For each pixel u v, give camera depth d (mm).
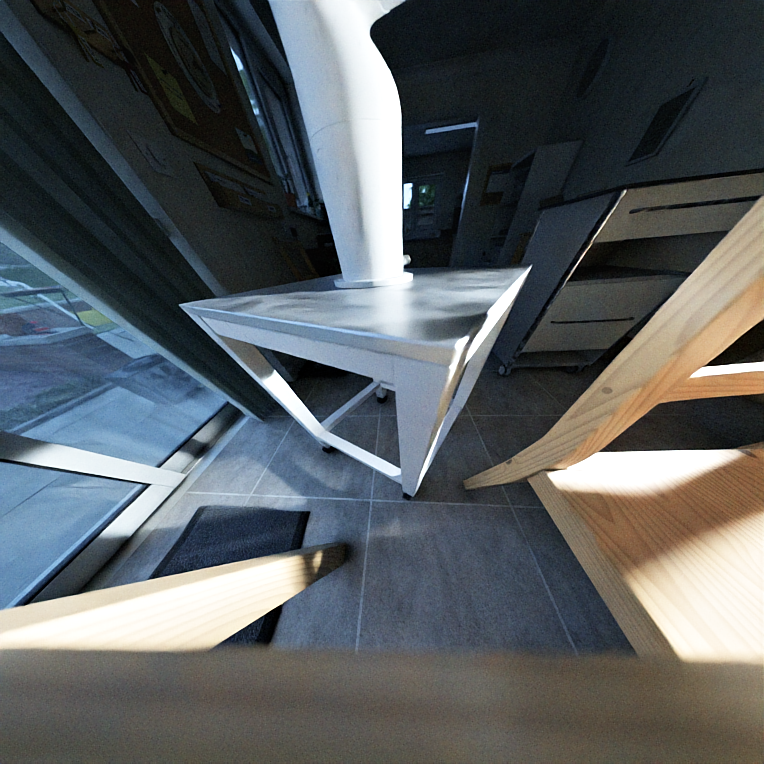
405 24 1410
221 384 722
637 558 194
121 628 109
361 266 249
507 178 2152
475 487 534
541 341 885
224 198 743
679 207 495
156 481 639
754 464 257
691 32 1053
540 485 296
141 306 520
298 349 187
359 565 489
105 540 527
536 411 866
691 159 1067
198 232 682
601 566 212
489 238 2794
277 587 239
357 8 136
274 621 421
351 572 480
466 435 790
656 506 228
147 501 616
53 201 378
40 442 436
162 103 579
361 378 1206
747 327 123
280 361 1127
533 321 831
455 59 1711
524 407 892
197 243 677
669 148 1151
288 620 424
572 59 1717
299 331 156
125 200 483
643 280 658
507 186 2193
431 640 388
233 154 831
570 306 743
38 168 376
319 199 1782
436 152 3435
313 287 305
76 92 427
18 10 363
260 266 987
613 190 499
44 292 1780
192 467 761
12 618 91
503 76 1796
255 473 725
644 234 558
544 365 1011
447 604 425
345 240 231
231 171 829
